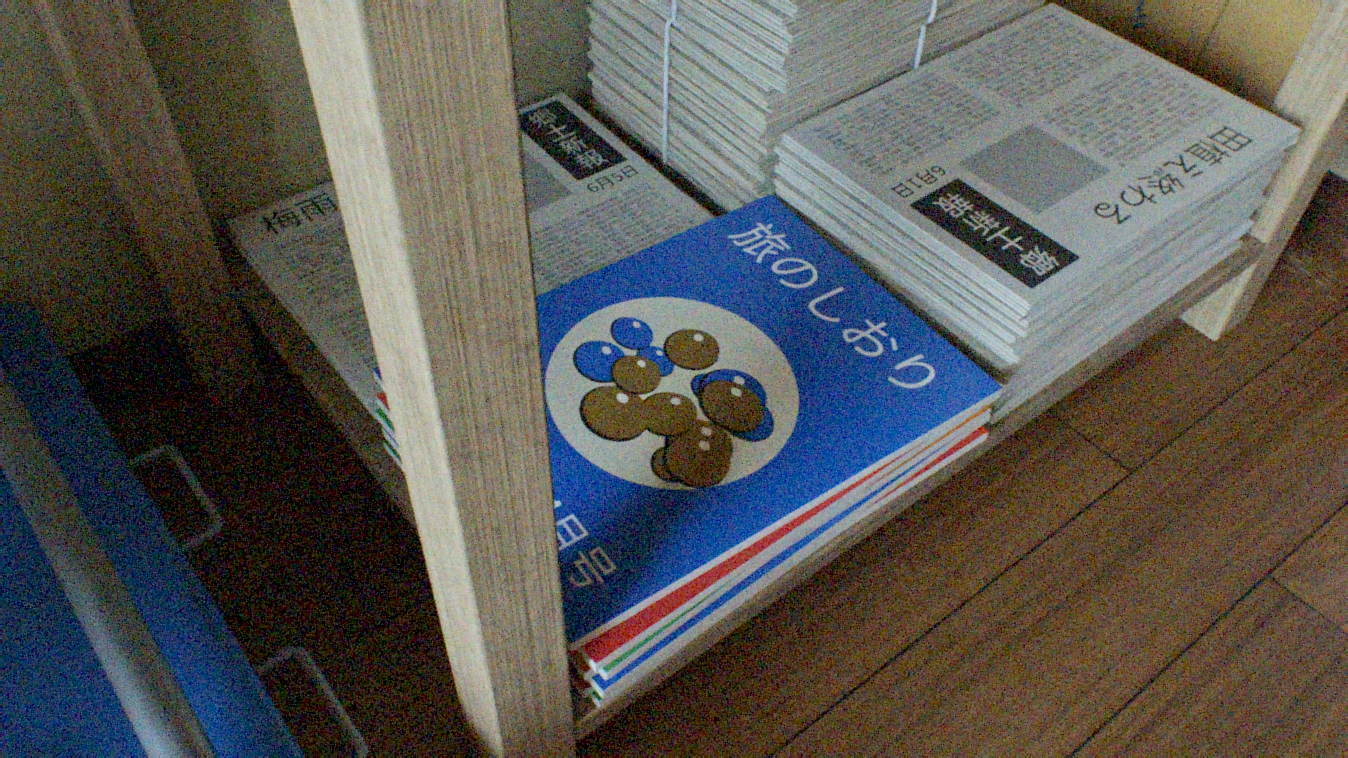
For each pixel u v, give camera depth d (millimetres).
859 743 660
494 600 437
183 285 741
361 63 262
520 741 526
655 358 649
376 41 259
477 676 483
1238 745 666
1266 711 682
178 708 480
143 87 647
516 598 447
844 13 704
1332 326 909
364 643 695
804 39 696
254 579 723
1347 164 936
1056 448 815
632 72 838
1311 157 767
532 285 342
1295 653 709
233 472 780
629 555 557
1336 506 787
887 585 733
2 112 649
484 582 425
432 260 310
